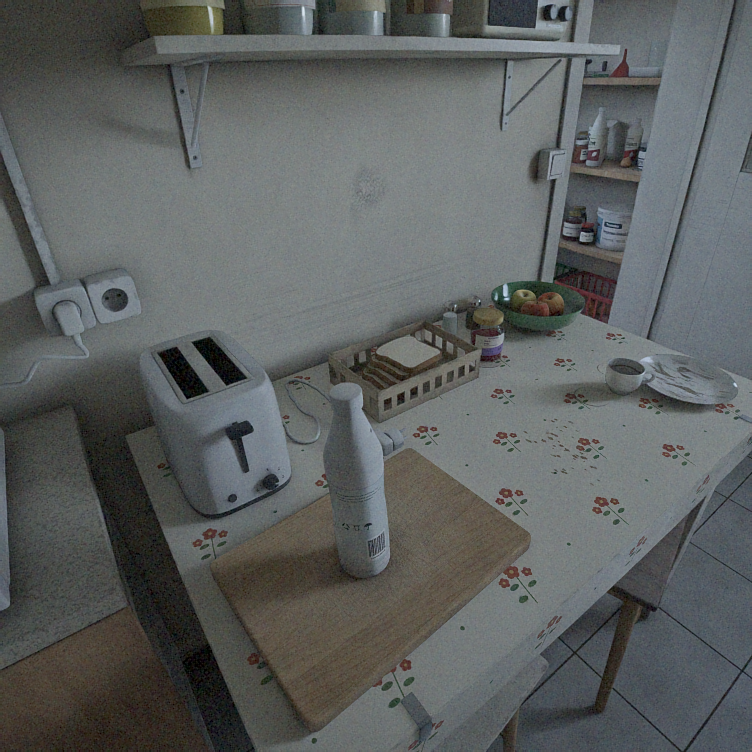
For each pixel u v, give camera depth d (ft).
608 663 3.416
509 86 3.549
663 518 2.297
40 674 1.588
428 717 1.559
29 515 1.954
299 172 2.918
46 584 1.670
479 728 2.361
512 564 2.058
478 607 1.895
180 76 2.331
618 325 7.678
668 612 4.330
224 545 2.198
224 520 2.326
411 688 1.644
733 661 3.911
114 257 2.521
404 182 3.391
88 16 2.038
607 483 2.440
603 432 2.788
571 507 2.316
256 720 1.570
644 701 3.700
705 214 5.960
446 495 2.322
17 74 1.983
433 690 1.635
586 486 2.429
